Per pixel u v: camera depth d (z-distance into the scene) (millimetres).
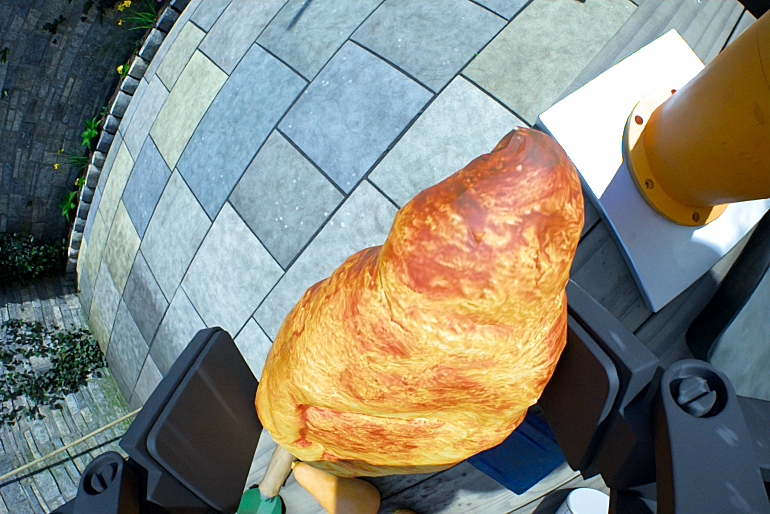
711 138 97
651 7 165
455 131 1066
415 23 1074
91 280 2378
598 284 226
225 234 1525
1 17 708
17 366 1565
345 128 1229
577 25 829
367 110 1186
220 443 56
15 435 1187
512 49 947
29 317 1950
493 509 269
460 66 1031
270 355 67
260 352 1494
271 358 62
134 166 1894
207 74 1540
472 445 53
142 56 1735
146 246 1857
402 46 1106
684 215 169
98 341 2450
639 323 211
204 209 1589
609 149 199
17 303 1893
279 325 1430
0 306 1694
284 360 54
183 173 1647
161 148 1740
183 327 1743
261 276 1446
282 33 1321
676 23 156
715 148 97
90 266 2366
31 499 954
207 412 55
